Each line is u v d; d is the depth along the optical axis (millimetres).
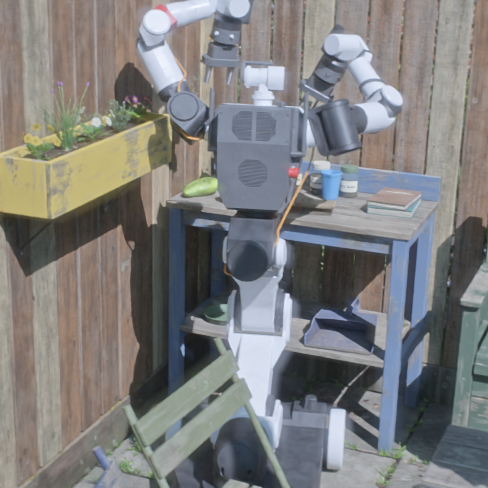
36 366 3140
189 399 2403
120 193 3336
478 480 2136
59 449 3331
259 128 3219
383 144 3858
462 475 2153
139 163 3161
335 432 3490
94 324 3429
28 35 2847
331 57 3416
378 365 3611
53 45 2969
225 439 3058
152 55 3112
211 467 3251
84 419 3459
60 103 3047
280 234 3628
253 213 3090
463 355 3401
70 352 3309
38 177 2727
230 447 3030
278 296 3401
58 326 3226
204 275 4219
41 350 3144
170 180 3806
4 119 2803
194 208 3698
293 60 3893
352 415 3963
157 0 3513
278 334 3803
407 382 4011
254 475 3045
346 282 4072
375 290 4035
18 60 2824
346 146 3036
